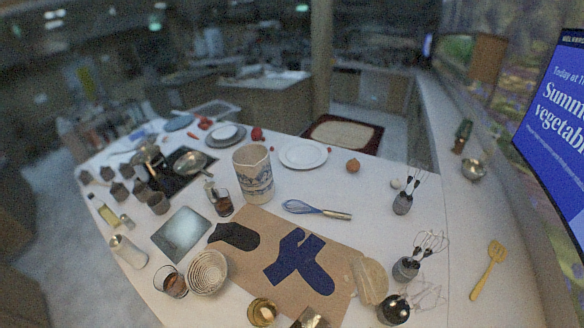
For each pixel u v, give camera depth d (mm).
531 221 519
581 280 234
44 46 1463
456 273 500
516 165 703
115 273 1233
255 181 696
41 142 3005
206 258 548
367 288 456
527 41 632
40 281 953
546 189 316
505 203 699
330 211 719
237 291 509
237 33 8799
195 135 1258
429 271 524
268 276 544
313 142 1124
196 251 610
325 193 831
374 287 440
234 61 4631
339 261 582
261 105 2452
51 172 2457
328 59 2560
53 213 1663
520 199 621
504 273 457
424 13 5585
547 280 351
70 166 2604
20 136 2450
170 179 916
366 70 3423
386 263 566
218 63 4907
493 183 815
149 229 668
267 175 723
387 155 2572
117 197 752
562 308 255
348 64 3488
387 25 8092
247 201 784
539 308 328
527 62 649
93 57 3760
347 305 471
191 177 927
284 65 8075
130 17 3115
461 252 556
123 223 679
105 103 2084
